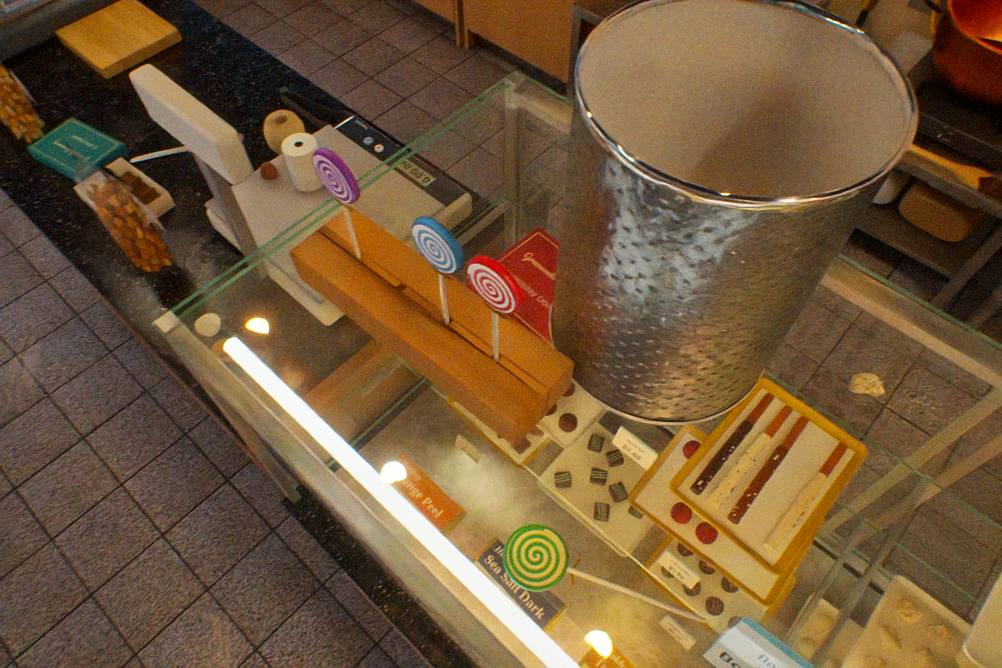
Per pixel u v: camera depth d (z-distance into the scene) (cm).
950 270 205.3
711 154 66.8
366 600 169.8
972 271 196.3
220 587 171.7
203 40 153.6
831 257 49.9
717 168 67.8
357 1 312.2
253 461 190.1
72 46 148.4
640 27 54.5
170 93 85.3
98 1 155.3
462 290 70.2
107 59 145.5
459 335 67.3
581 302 59.5
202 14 159.1
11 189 128.5
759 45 56.5
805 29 53.5
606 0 224.3
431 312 68.8
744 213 42.3
